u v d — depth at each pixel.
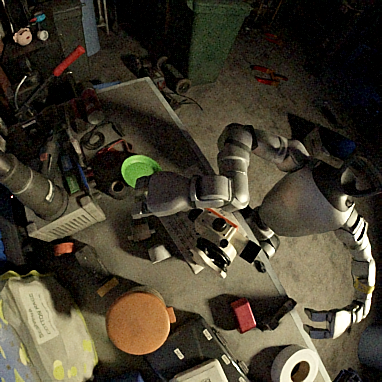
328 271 1.494
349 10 1.735
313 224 0.456
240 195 0.332
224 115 1.995
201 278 0.517
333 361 1.155
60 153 0.443
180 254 0.535
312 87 2.701
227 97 2.129
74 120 0.642
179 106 1.721
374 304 1.411
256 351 0.450
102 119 0.660
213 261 0.463
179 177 0.347
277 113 2.181
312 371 0.388
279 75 2.487
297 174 0.445
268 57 2.821
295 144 0.431
